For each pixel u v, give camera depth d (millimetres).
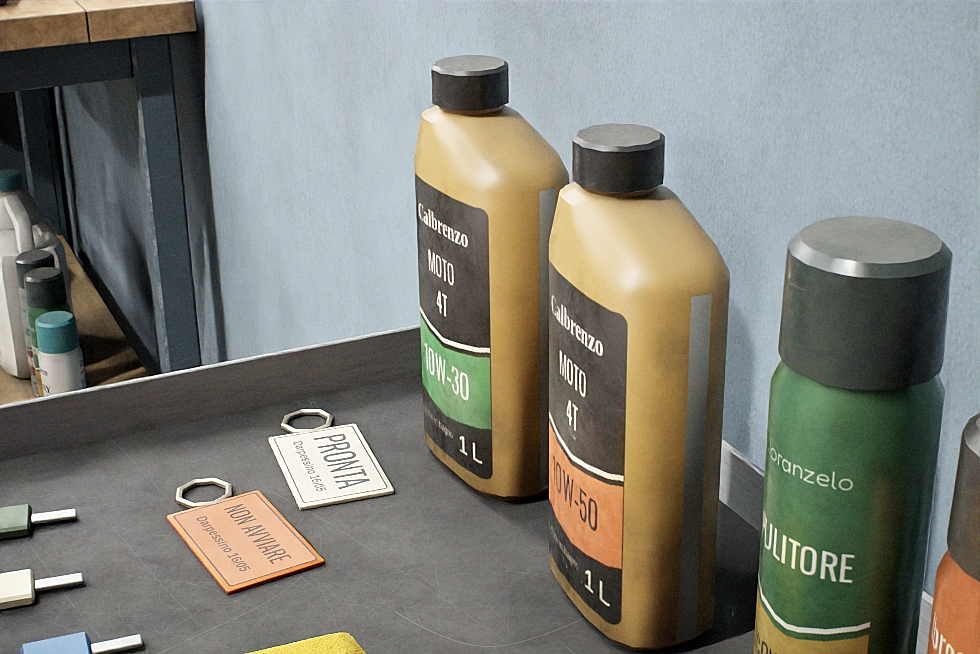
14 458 919
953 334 736
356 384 1003
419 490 876
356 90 1465
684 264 658
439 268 841
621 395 674
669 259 660
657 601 710
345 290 1613
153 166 2023
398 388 1002
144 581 791
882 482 559
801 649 595
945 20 701
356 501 865
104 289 3095
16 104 3213
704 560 712
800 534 578
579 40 1031
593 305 675
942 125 716
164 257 2075
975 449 496
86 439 935
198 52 2013
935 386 561
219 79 1937
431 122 826
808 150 816
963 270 721
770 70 835
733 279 908
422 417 962
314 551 811
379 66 1395
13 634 749
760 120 852
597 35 1007
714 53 883
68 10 1889
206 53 1974
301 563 800
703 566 713
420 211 852
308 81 1599
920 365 547
